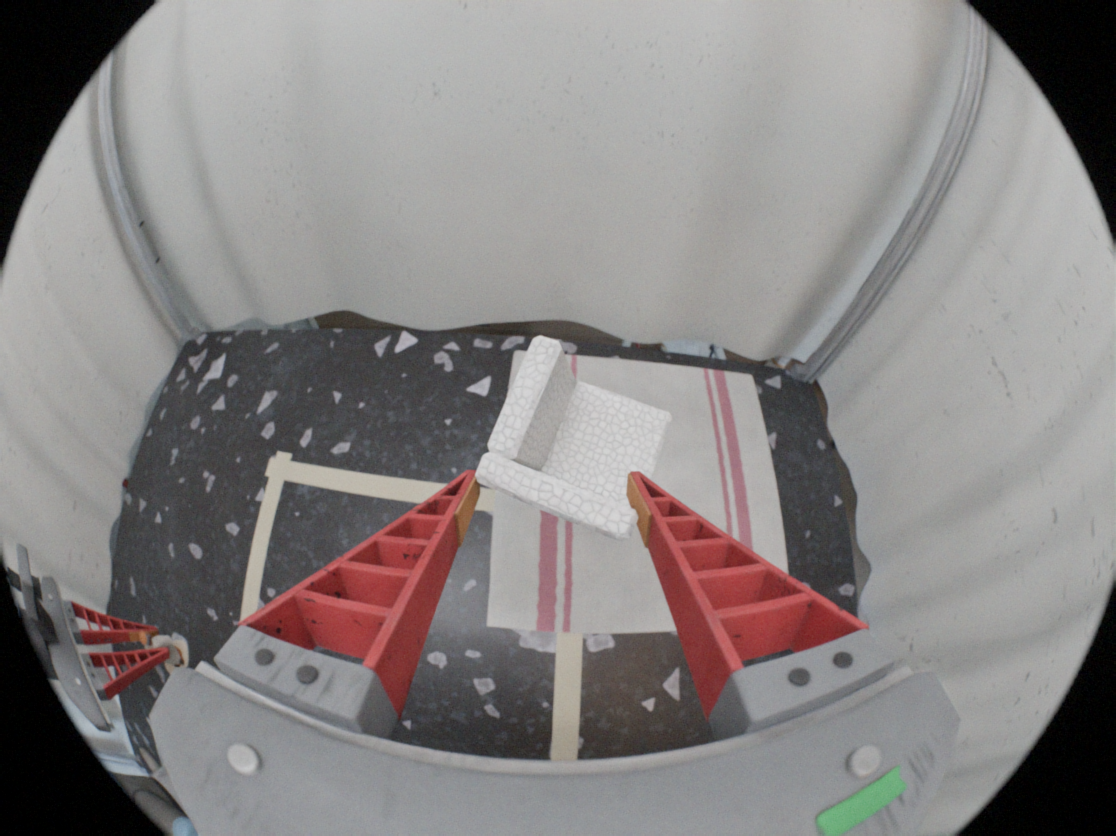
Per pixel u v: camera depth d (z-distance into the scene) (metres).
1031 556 0.102
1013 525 0.139
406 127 0.262
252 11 0.090
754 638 0.069
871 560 0.366
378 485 0.378
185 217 0.285
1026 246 0.103
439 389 0.447
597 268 0.439
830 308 0.441
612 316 0.491
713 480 0.417
